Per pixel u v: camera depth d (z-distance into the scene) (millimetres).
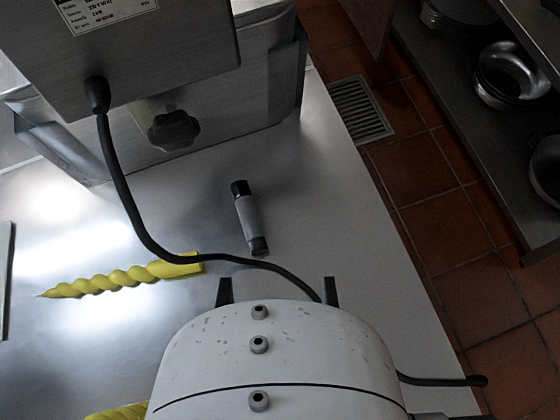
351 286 421
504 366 1137
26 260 443
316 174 471
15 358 402
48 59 214
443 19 1397
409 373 386
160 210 461
